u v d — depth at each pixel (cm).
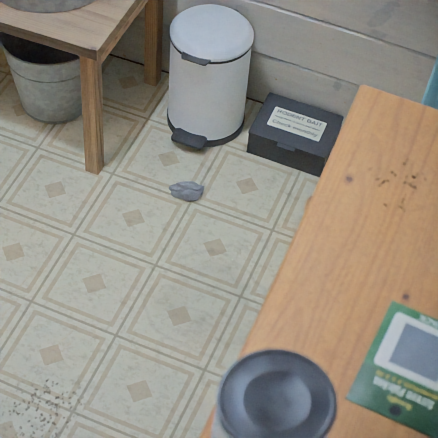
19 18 239.3
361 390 125.8
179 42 253.7
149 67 286.5
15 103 287.3
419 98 259.1
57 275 248.8
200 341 236.5
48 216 260.7
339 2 248.5
